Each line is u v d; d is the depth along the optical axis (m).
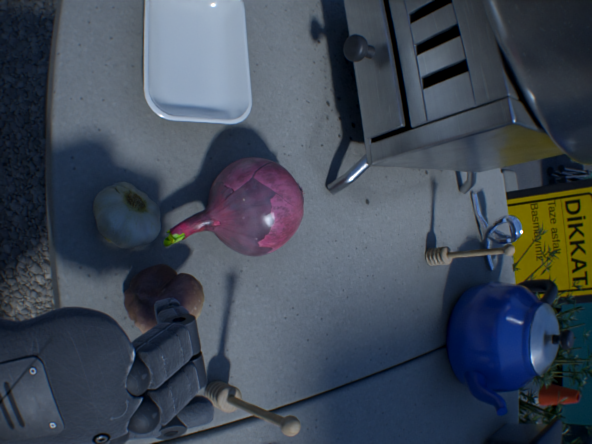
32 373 0.137
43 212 0.872
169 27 0.332
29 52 0.863
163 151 0.327
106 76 0.303
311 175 0.410
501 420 0.577
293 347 0.378
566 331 0.428
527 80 0.264
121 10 0.312
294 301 0.384
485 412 0.551
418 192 0.501
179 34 0.337
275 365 0.365
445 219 0.528
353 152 0.446
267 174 0.300
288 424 0.242
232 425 0.338
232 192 0.297
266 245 0.305
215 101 0.351
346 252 0.426
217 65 0.355
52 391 0.142
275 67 0.398
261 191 0.293
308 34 0.428
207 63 0.351
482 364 0.453
